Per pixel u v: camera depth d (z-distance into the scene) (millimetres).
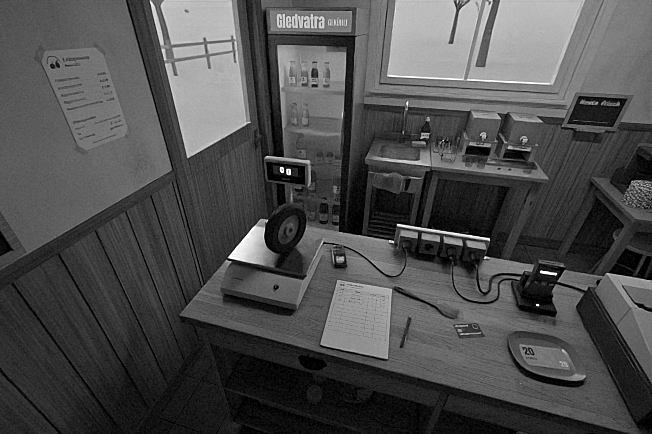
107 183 1150
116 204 1194
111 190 1170
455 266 1296
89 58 1016
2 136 832
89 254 1125
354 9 1867
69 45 954
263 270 1139
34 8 856
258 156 2423
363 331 1013
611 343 915
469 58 2327
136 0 1140
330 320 1049
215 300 1127
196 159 1710
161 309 1539
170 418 1640
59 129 964
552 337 990
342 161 2397
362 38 2161
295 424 1519
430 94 2476
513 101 2366
